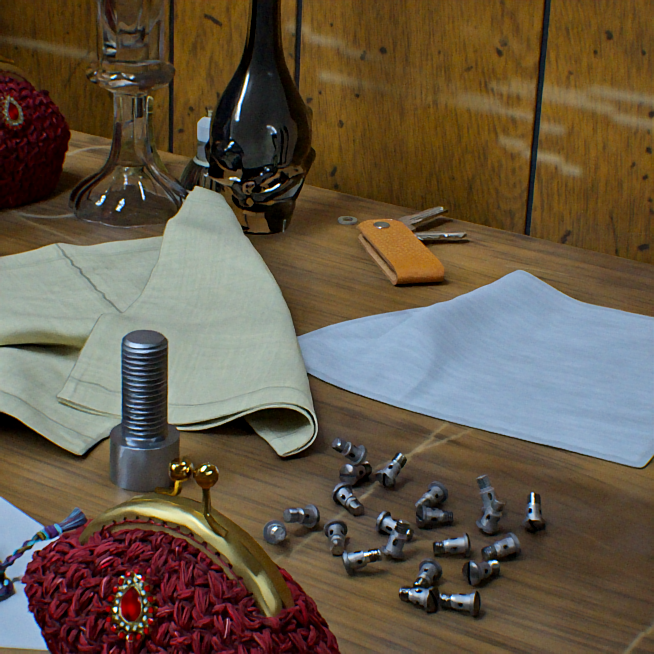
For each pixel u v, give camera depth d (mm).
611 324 945
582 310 961
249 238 1049
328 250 1036
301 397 800
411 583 693
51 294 949
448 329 901
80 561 573
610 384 873
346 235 1061
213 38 1192
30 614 660
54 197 1104
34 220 1064
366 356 885
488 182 1115
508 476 780
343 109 1155
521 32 1070
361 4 1123
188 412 817
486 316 931
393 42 1120
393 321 937
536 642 658
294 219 1084
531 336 924
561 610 679
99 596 570
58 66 1272
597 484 777
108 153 1192
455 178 1127
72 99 1274
